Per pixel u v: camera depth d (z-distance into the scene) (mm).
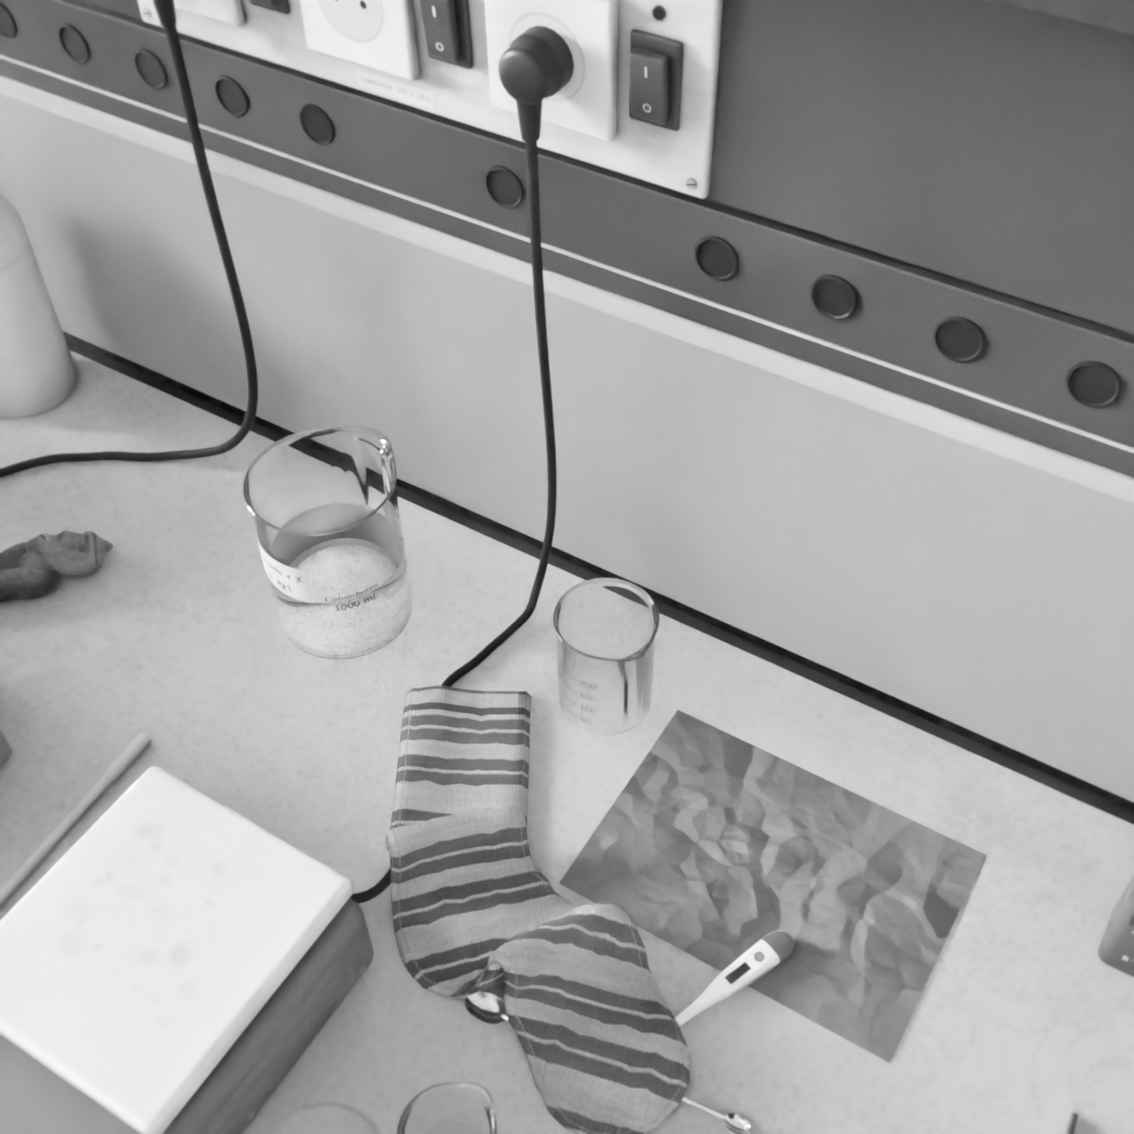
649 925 890
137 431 1222
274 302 1086
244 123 961
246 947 766
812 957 873
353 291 1024
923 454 832
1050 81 639
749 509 947
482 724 991
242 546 1125
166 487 1173
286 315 1089
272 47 889
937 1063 827
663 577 1049
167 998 746
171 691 1024
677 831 937
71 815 941
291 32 871
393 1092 818
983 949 877
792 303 806
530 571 1103
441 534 1132
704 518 979
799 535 937
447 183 893
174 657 1046
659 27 725
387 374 1068
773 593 992
